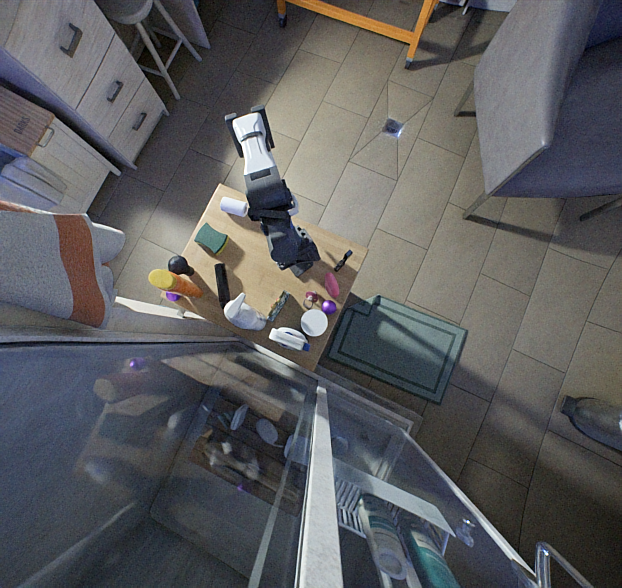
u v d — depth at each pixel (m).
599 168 1.357
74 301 0.495
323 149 1.940
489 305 1.746
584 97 1.360
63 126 1.540
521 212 1.810
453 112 1.927
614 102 1.347
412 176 1.881
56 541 0.881
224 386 1.274
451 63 1.978
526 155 1.198
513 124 1.271
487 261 1.781
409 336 1.742
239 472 1.235
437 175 1.873
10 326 0.456
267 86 2.030
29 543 0.783
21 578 0.844
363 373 1.727
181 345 0.997
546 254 1.766
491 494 1.604
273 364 1.645
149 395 1.006
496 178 1.419
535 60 1.201
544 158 1.364
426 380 1.703
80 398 0.675
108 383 0.757
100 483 0.934
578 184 1.396
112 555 1.308
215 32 2.121
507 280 1.759
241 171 1.952
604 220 1.775
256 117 0.713
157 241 1.919
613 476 1.600
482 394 1.680
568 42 1.163
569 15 1.171
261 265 1.032
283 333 0.735
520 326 1.718
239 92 2.036
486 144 1.493
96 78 1.484
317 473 0.480
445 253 1.803
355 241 1.845
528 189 1.424
